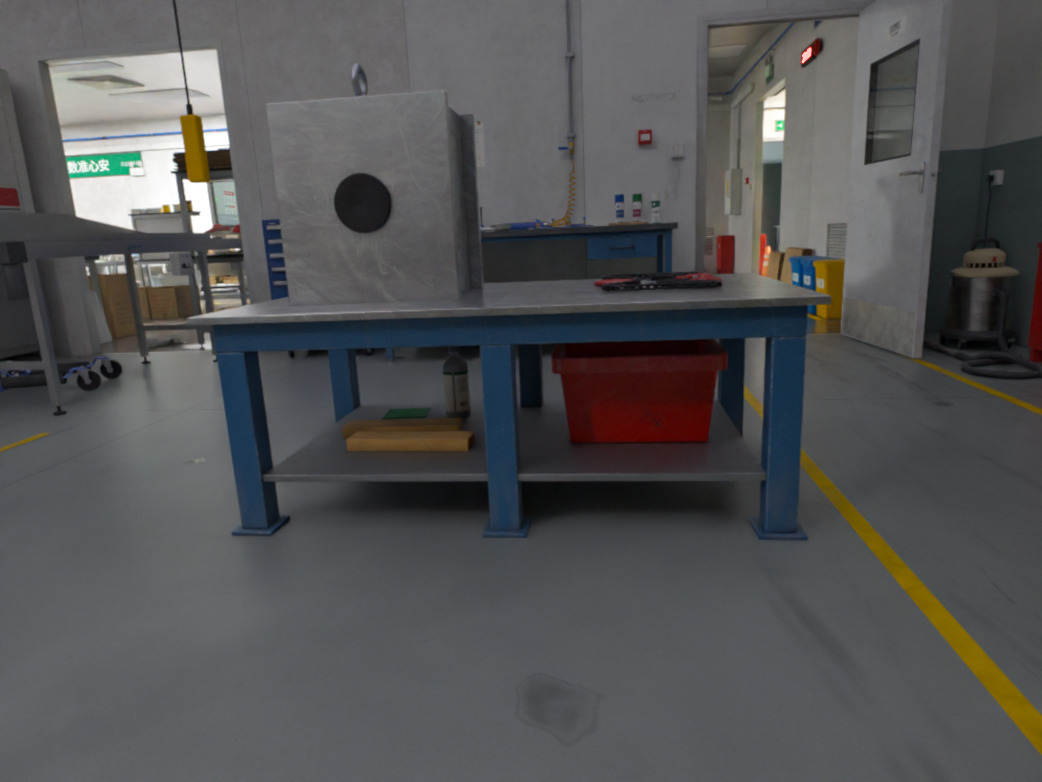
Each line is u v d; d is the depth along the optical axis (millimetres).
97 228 4609
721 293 1781
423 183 1890
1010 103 4223
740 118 10490
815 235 6867
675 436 2045
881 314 4271
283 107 1888
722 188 11403
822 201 6626
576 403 2046
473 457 2007
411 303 1913
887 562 1632
